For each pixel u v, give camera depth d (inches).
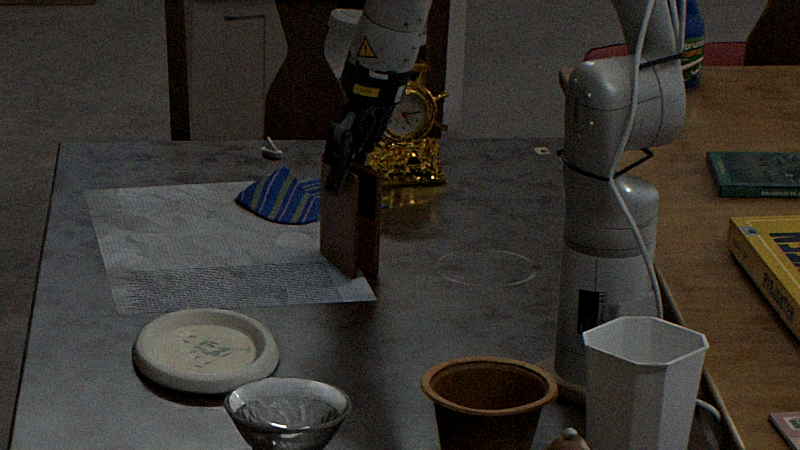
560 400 94.75
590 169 90.53
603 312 92.79
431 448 91.08
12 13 259.79
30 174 211.06
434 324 102.12
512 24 250.87
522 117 222.25
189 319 101.92
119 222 114.50
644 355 88.19
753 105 127.28
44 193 206.41
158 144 125.09
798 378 95.15
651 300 93.33
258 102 177.18
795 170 116.01
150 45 247.13
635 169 118.42
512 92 229.34
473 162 121.20
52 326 102.99
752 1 256.65
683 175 117.44
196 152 123.74
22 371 98.76
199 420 93.90
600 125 89.36
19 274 189.16
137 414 94.56
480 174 119.51
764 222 106.36
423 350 99.62
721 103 127.73
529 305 103.78
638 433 85.40
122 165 122.16
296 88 135.51
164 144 125.06
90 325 102.98
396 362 98.56
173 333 101.02
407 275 107.35
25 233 197.55
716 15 252.03
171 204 116.61
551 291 105.18
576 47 242.57
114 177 120.50
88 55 244.38
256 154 123.21
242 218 114.57
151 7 260.59
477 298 104.66
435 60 133.94
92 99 230.69
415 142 117.79
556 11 255.01
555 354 95.63
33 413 94.89
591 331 86.66
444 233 112.07
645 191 91.40
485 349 99.55
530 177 118.91
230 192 117.98
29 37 251.01
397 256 109.52
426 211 114.84
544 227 112.46
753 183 114.47
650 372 84.10
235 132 178.12
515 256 109.14
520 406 85.83
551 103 225.89
